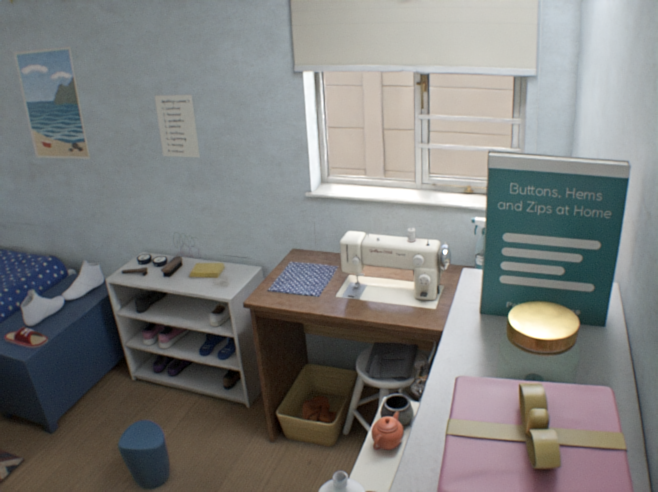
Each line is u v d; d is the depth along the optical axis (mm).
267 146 2571
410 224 2500
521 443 421
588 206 669
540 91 2099
